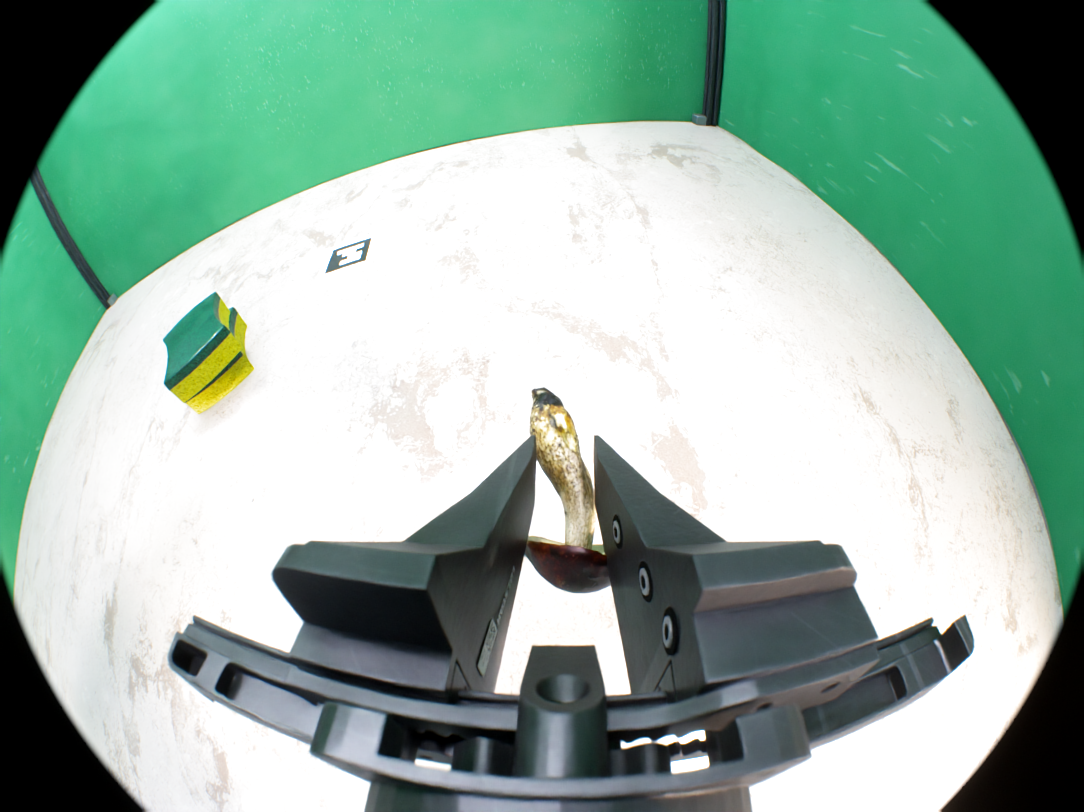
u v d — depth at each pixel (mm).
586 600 168
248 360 280
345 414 239
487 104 474
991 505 147
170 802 74
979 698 80
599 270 295
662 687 57
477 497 89
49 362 312
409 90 430
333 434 232
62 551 179
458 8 337
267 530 197
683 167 406
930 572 141
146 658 140
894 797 69
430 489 206
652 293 276
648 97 492
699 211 342
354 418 237
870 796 77
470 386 242
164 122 298
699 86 471
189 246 496
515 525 96
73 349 379
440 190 412
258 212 502
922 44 109
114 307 468
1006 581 114
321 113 415
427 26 352
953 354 222
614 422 219
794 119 349
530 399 233
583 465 125
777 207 349
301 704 51
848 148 285
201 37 218
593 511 121
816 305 260
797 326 249
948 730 79
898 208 256
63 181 224
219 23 216
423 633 53
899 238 270
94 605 154
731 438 206
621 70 448
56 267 301
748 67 377
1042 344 121
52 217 245
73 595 154
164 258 491
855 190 305
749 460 198
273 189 485
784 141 387
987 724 63
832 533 168
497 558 82
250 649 58
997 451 167
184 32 191
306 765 120
